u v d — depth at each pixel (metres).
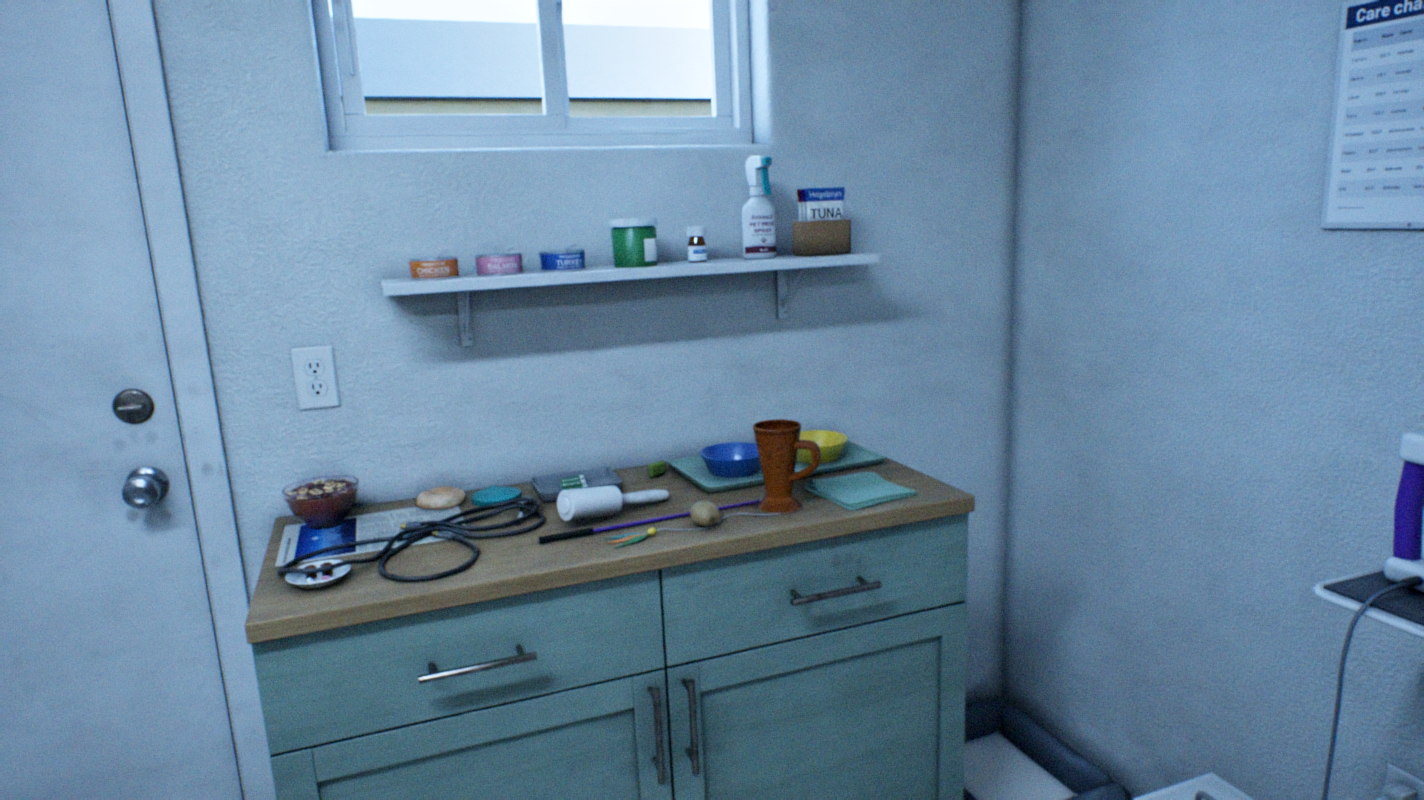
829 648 1.587
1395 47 1.317
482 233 1.708
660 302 1.860
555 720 1.424
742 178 1.874
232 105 1.525
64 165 1.458
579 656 1.418
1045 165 2.024
